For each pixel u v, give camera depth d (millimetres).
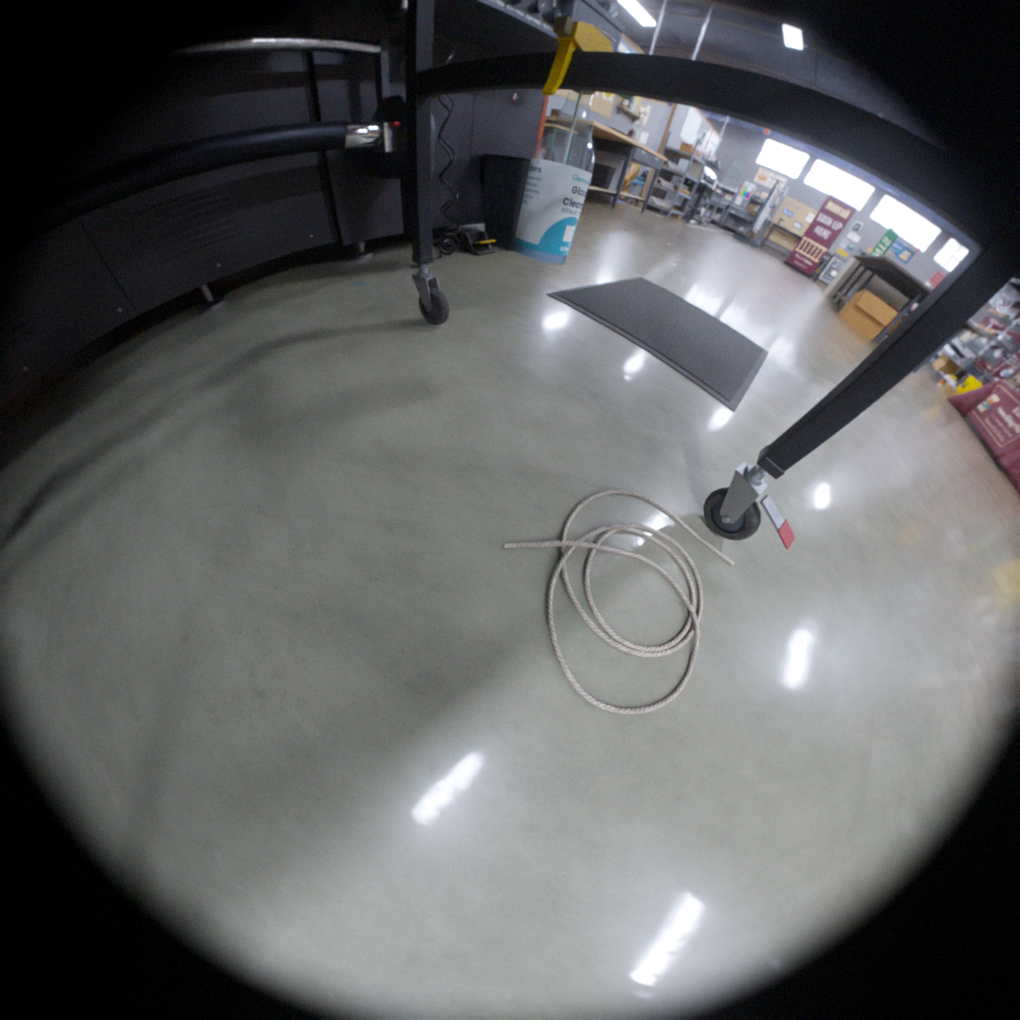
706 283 1410
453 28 404
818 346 1272
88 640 217
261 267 882
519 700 290
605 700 297
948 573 471
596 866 197
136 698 206
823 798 222
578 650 326
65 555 259
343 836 191
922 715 270
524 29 394
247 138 342
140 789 155
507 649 319
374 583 340
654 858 201
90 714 174
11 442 327
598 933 155
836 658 335
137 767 166
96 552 278
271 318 652
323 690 267
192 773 185
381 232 881
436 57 493
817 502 523
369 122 480
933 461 860
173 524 330
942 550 519
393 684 283
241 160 371
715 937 140
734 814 223
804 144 4762
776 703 299
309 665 278
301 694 260
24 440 339
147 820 140
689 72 130
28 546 241
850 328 2274
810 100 95
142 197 340
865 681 313
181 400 462
